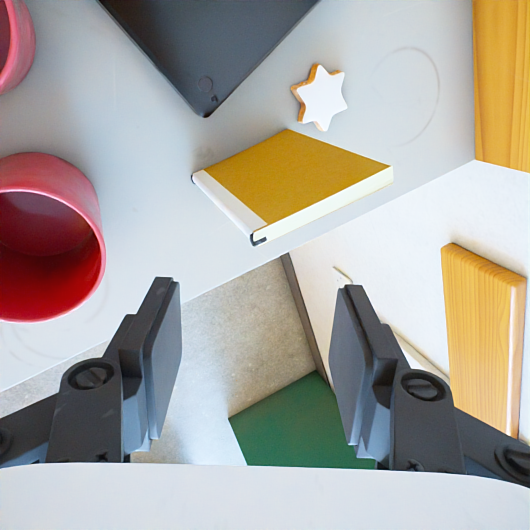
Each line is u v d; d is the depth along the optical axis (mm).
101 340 368
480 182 473
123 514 53
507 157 405
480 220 500
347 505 56
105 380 89
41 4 259
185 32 276
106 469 60
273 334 1631
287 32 301
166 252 357
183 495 56
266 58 322
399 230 680
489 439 85
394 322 860
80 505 54
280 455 1517
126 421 92
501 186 449
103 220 326
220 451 1792
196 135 326
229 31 286
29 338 343
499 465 79
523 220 442
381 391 96
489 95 393
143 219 338
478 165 465
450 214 546
